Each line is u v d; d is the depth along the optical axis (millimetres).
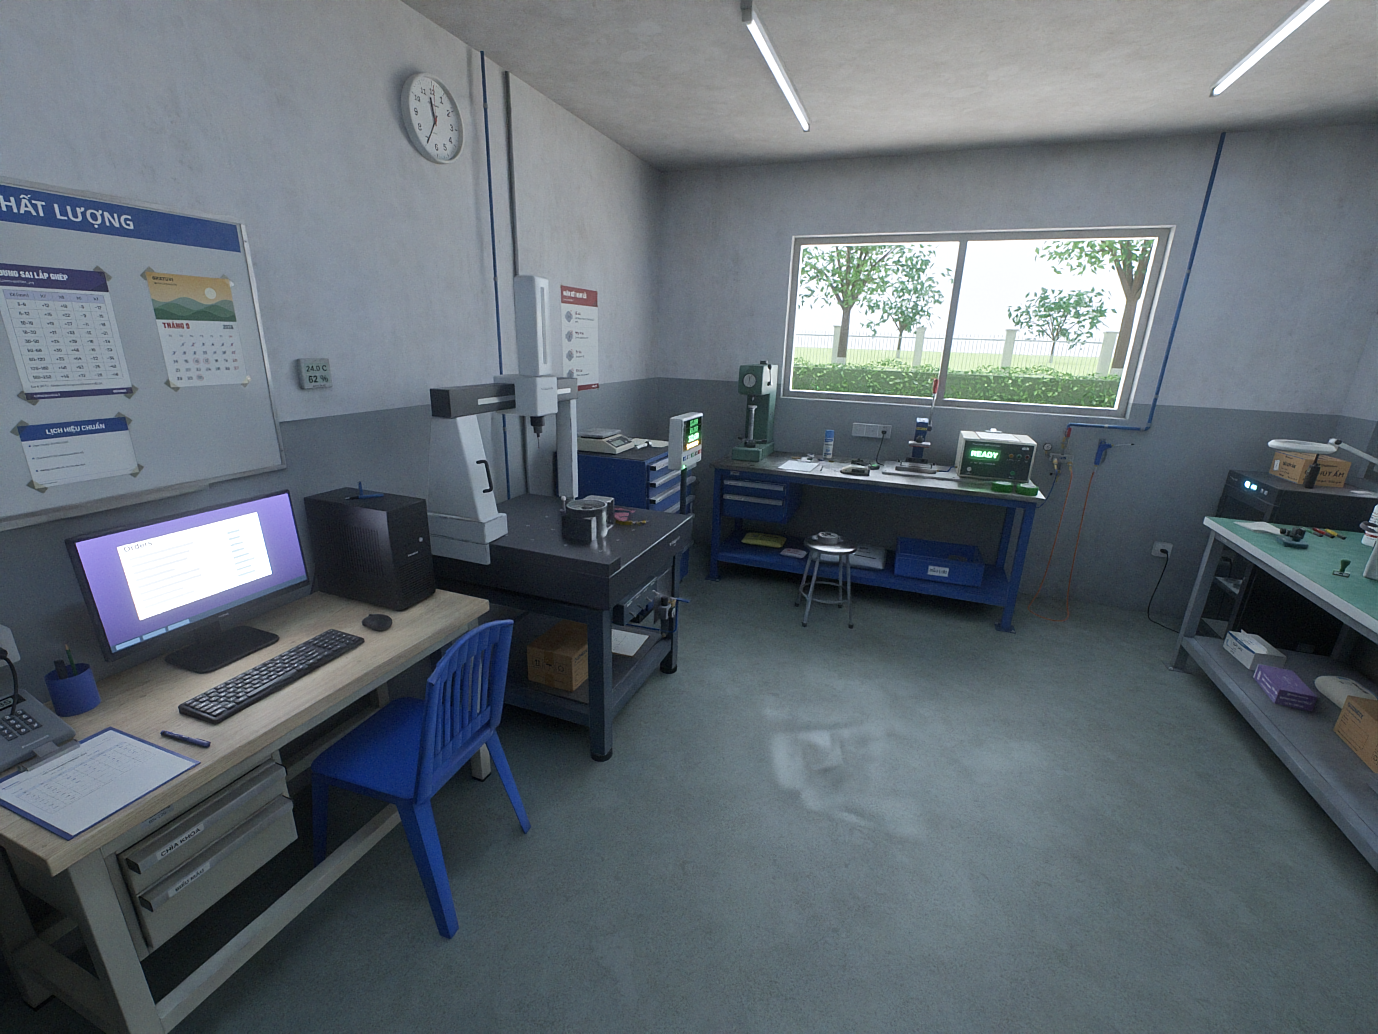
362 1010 1483
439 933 1675
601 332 3794
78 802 1150
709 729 2605
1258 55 2213
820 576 3944
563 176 3193
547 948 1650
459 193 2522
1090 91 2709
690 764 2386
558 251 3243
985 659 3255
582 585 2141
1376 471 3027
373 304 2203
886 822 2123
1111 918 1781
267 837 1451
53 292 1373
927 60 2470
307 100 1875
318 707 1505
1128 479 3743
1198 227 3259
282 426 1944
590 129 3371
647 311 4378
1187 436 3572
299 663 1629
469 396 2201
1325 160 3043
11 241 1298
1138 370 3599
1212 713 2818
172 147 1563
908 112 3031
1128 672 3162
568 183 3244
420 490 2544
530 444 3242
